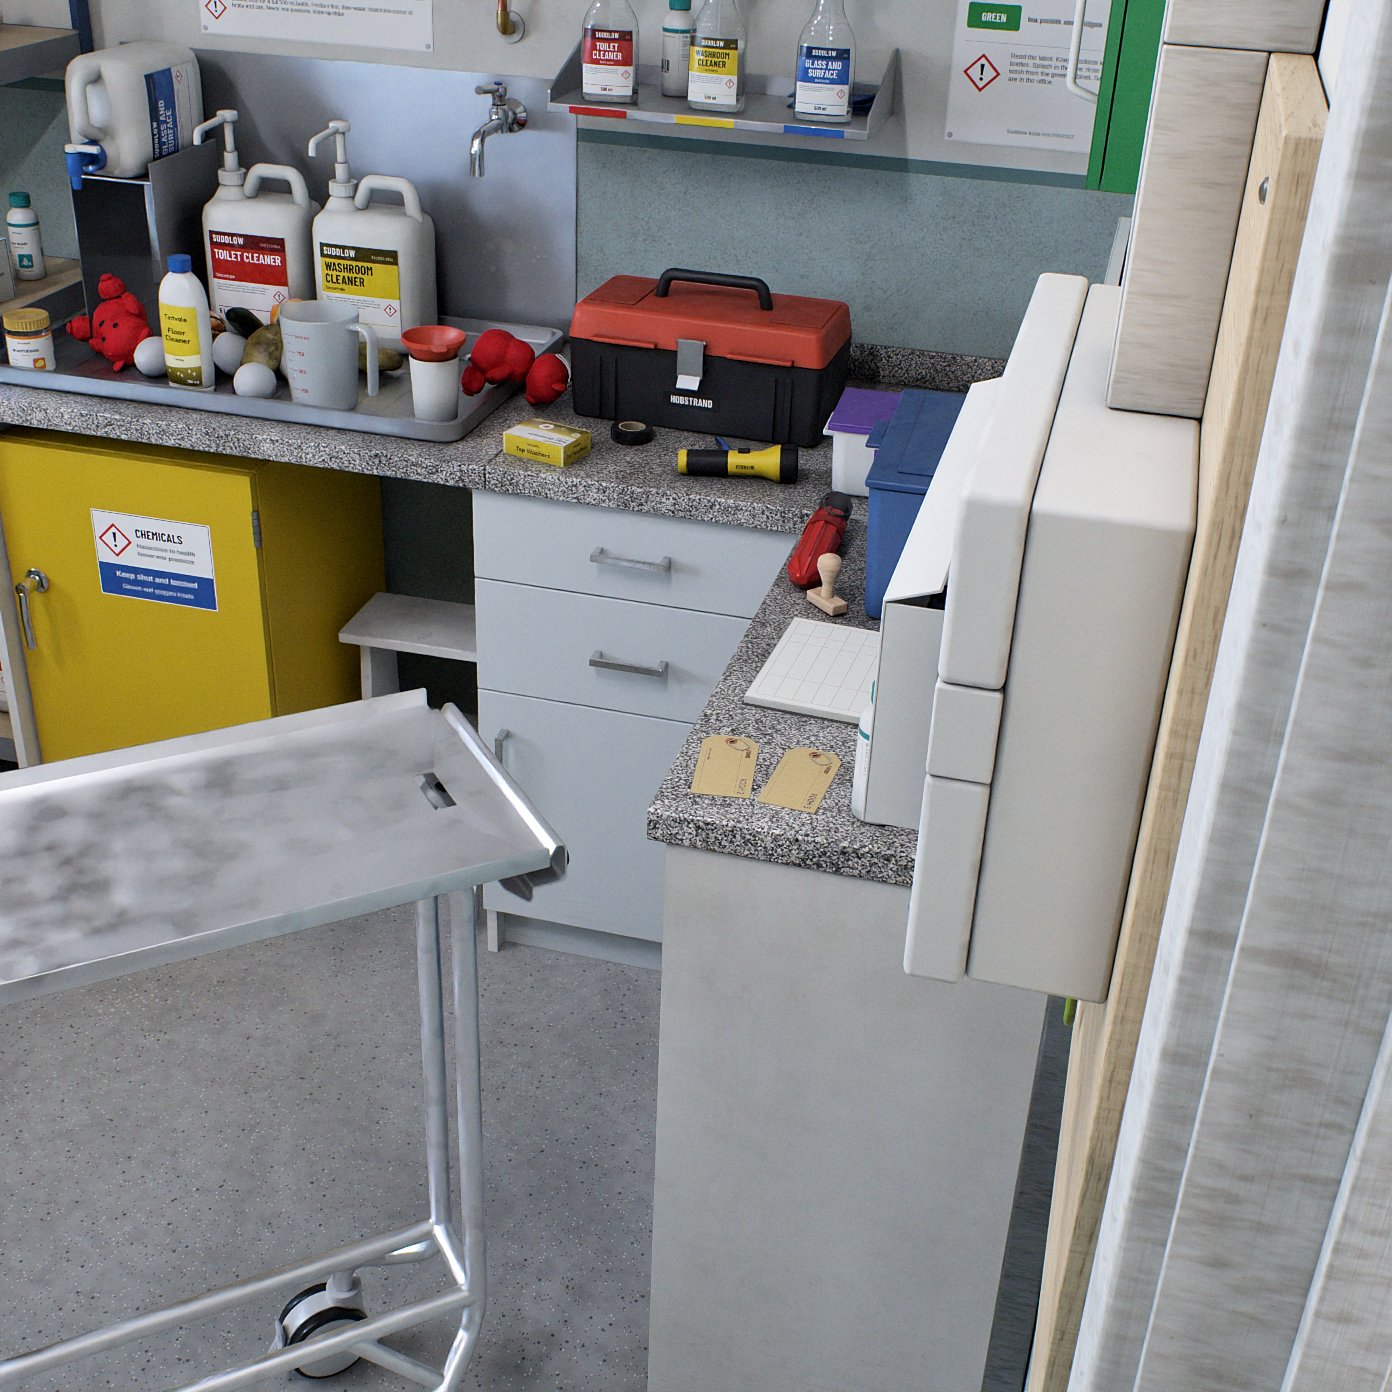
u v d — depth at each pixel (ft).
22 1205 7.968
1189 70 2.471
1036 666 2.482
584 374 8.728
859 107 8.650
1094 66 8.537
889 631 2.597
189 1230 7.875
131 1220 7.914
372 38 9.412
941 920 2.712
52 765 5.582
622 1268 7.776
